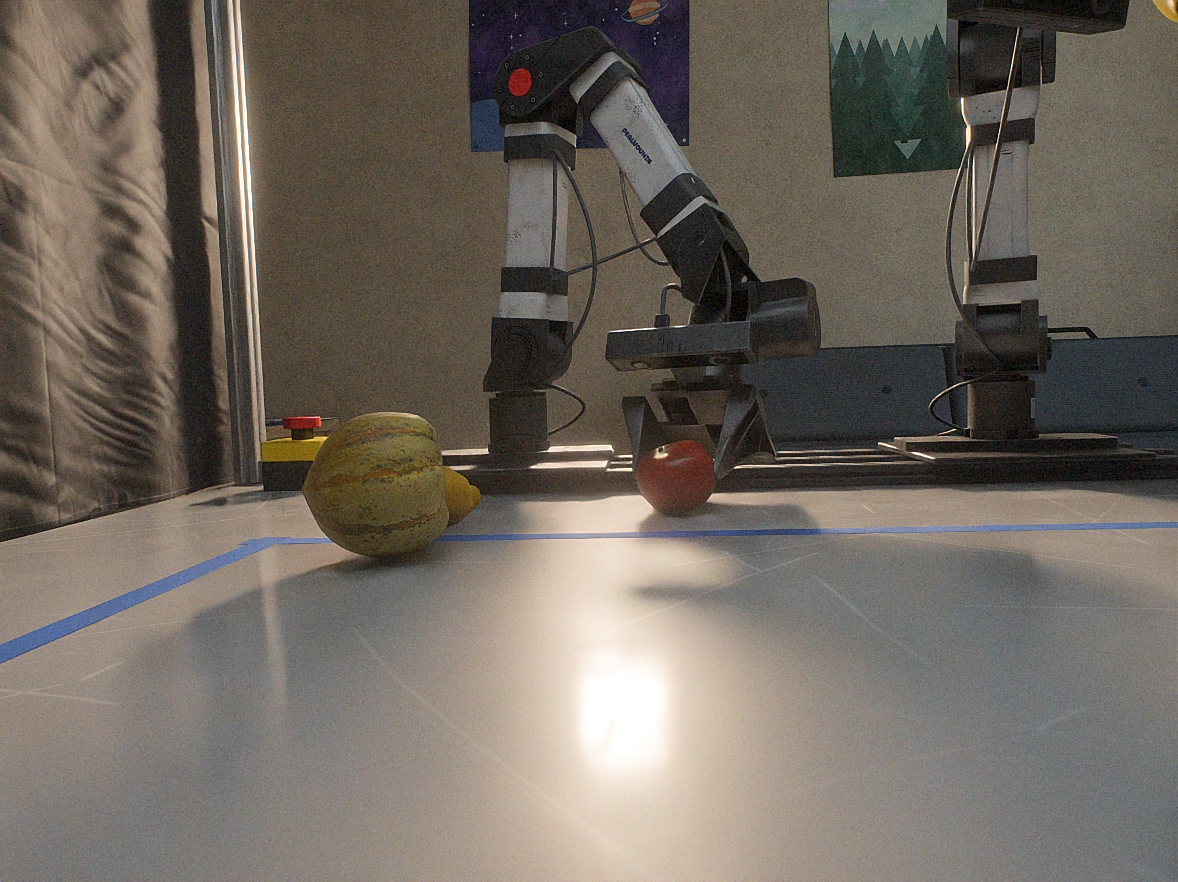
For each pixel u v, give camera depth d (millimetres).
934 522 601
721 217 811
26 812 223
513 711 281
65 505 734
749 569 475
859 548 521
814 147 2307
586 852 195
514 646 350
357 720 277
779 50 2295
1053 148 2261
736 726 263
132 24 844
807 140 2307
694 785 226
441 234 2401
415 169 2393
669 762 240
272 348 2463
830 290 2332
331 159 2409
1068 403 2069
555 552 540
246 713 287
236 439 1007
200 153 981
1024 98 771
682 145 2332
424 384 2437
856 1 2268
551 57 810
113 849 203
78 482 763
